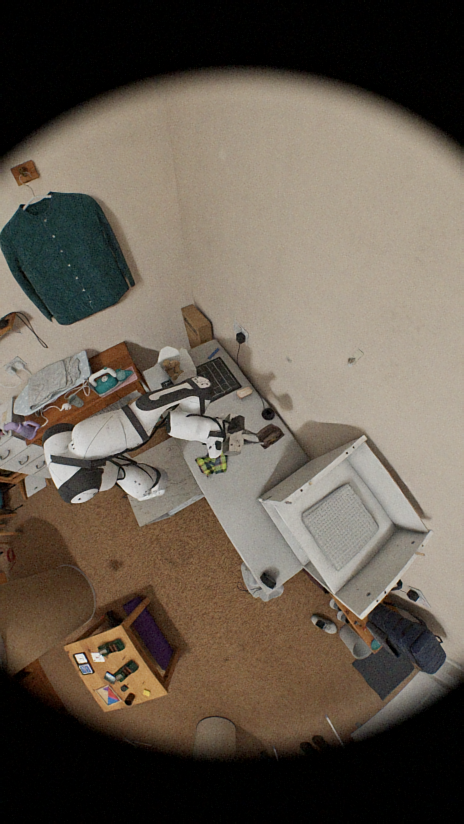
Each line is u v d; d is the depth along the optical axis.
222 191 0.514
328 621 1.081
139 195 0.652
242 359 1.195
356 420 0.606
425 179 0.144
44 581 0.842
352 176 0.227
